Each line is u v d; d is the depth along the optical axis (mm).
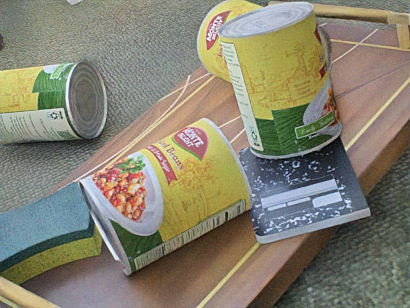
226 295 530
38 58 993
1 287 546
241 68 597
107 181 545
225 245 572
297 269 554
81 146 787
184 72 855
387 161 621
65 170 758
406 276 529
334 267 555
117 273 579
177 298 541
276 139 609
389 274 535
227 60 610
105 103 814
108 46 964
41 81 761
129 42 957
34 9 1141
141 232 536
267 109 601
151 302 544
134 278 570
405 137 636
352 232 579
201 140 557
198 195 546
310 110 600
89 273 588
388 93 674
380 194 605
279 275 539
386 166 621
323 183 586
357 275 543
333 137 618
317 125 606
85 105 779
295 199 580
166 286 553
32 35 1062
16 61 1005
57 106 750
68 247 597
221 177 550
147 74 875
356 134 639
